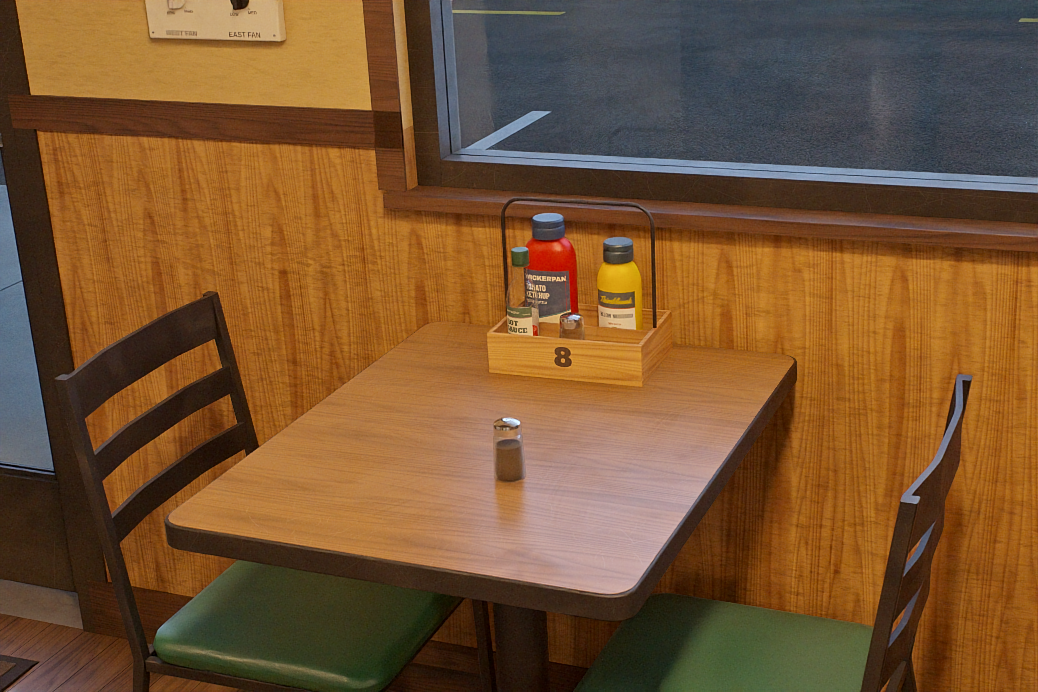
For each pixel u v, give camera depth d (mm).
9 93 2832
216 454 2539
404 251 2634
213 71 2659
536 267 2387
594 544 1850
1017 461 2348
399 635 2272
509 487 2002
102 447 2279
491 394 2293
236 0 2548
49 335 2988
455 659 2875
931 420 2378
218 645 2272
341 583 2395
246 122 2659
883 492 2447
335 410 2265
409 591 2377
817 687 2085
